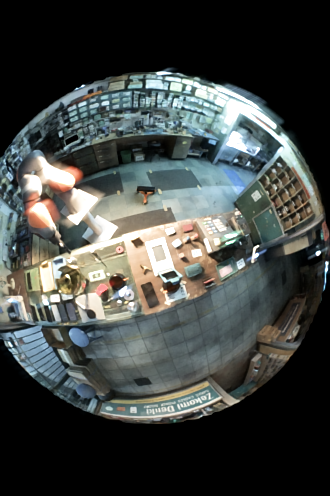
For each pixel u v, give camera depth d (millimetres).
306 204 484
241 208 2026
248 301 1679
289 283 1869
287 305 1613
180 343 1444
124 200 1968
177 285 774
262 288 1765
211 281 795
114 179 2083
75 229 1766
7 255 689
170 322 1533
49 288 682
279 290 1783
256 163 2662
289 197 800
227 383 1027
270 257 1812
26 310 573
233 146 1893
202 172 2369
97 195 1958
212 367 1282
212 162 2527
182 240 873
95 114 921
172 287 771
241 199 1937
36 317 578
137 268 797
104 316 691
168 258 812
